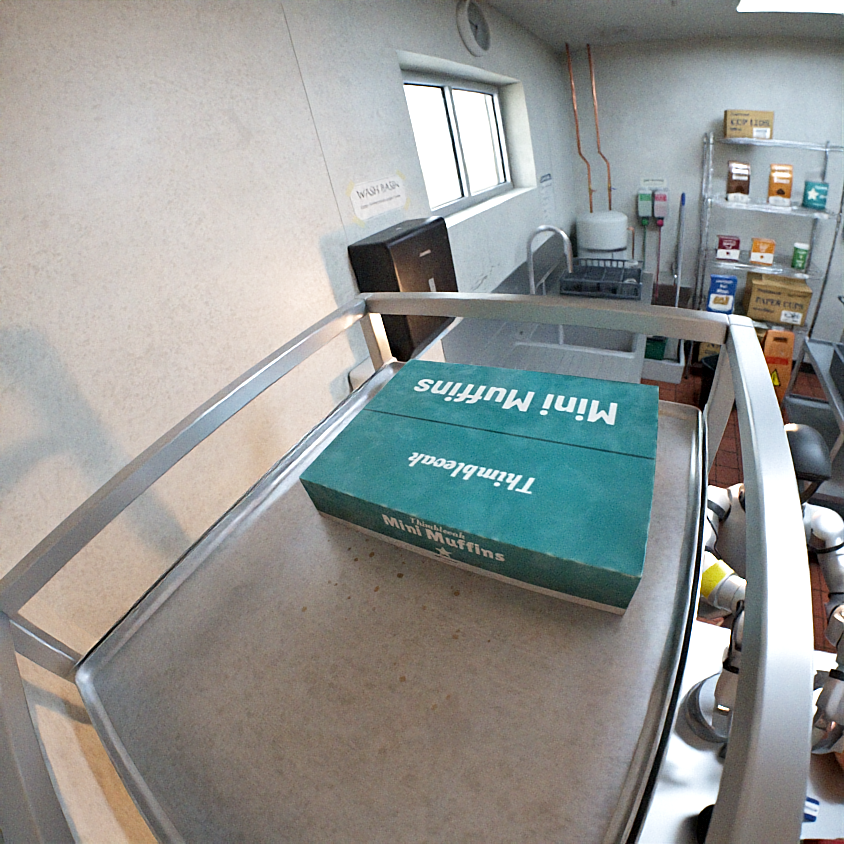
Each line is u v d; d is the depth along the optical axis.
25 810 0.085
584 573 0.232
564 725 0.193
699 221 2.291
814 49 1.152
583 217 2.475
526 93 1.638
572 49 1.977
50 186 0.361
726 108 1.710
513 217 1.705
